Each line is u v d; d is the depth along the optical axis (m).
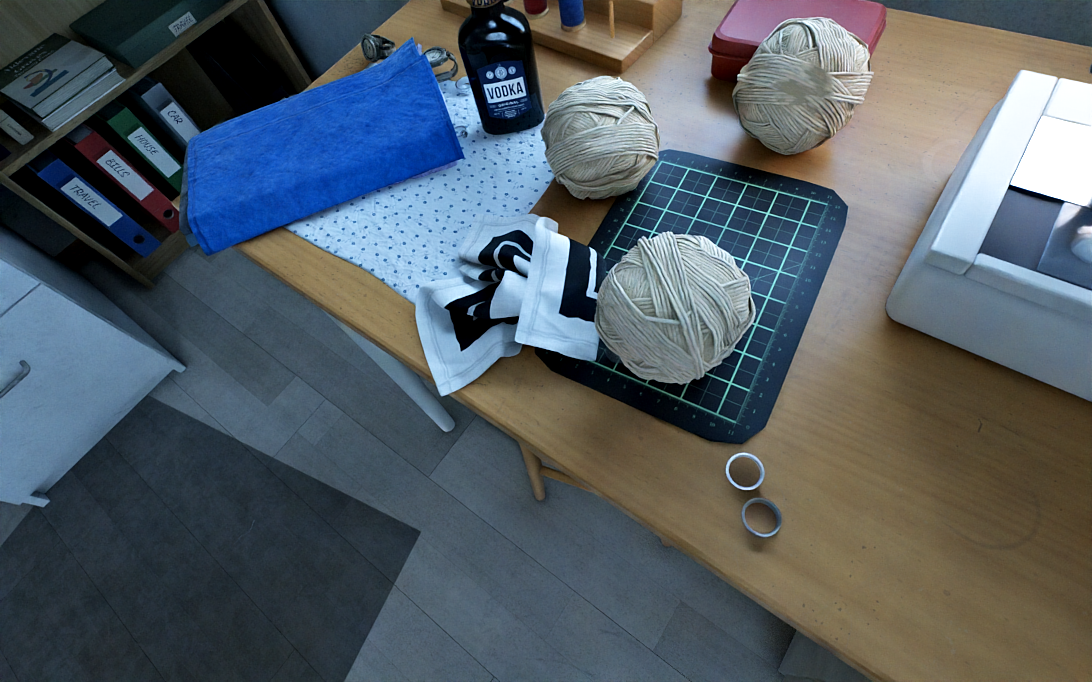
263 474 1.222
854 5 0.487
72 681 1.068
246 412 1.310
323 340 1.379
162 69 1.594
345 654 1.012
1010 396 0.345
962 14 0.650
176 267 1.599
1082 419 0.332
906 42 0.517
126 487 1.263
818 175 0.457
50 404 1.165
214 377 1.378
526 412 0.394
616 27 0.577
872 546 0.317
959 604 0.297
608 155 0.418
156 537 1.189
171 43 1.365
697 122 0.510
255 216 0.519
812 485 0.339
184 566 1.146
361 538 1.114
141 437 1.324
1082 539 0.302
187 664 1.049
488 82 0.491
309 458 1.223
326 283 0.487
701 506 0.343
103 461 1.308
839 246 0.420
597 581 1.003
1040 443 0.329
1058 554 0.301
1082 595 0.290
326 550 1.114
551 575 1.021
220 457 1.261
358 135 0.538
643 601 0.975
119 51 1.287
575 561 1.026
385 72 0.582
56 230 1.591
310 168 0.522
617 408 0.384
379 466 1.186
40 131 1.261
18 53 1.339
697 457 0.359
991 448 0.332
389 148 0.519
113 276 1.624
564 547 1.042
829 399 0.363
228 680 1.023
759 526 0.332
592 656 0.946
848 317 0.390
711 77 0.538
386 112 0.548
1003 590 0.297
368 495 1.157
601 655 0.945
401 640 1.008
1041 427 0.334
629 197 0.474
